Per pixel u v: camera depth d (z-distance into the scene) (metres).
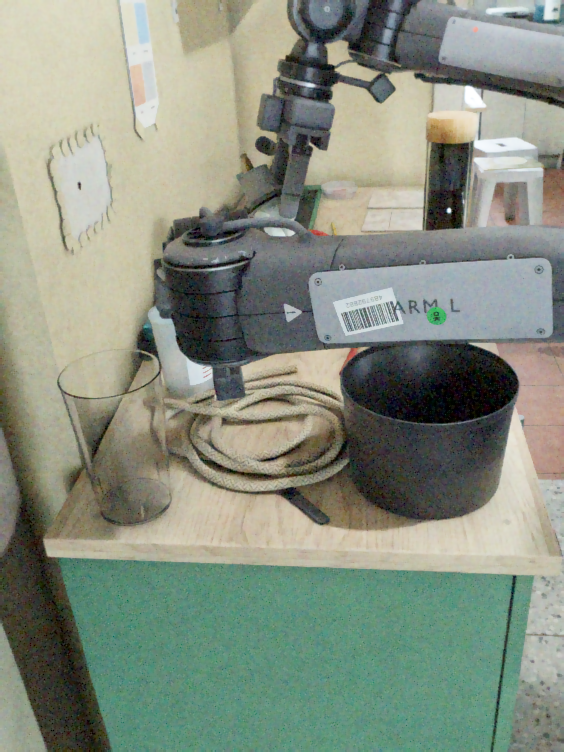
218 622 0.692
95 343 0.780
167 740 0.794
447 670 0.688
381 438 0.605
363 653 0.690
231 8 1.468
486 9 5.012
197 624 0.696
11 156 0.600
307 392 0.809
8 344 0.682
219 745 0.788
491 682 0.689
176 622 0.699
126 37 0.867
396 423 0.585
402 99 1.515
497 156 3.590
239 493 0.683
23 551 0.778
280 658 0.707
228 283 0.428
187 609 0.688
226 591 0.670
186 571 0.663
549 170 4.928
